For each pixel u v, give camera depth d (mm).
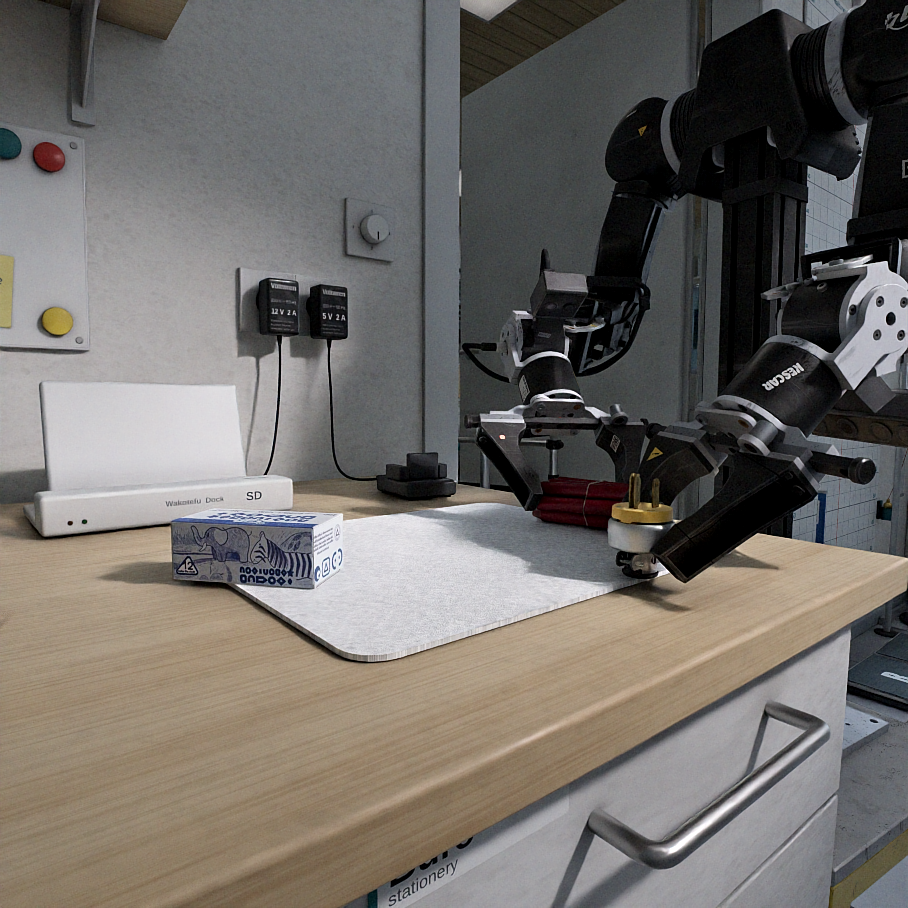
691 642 275
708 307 1721
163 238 742
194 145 756
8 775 172
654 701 238
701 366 1759
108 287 710
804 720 343
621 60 1885
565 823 253
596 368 762
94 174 693
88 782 170
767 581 371
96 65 685
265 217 818
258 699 221
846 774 617
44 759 181
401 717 209
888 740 679
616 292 813
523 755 195
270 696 223
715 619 305
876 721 705
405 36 929
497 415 561
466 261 2516
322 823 155
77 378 697
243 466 650
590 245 2018
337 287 832
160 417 605
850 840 521
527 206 2232
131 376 732
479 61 3396
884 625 2268
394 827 165
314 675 241
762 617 308
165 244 744
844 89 555
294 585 343
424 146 955
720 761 331
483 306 2448
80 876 135
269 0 799
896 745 669
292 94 828
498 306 2379
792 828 401
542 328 606
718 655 267
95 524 491
